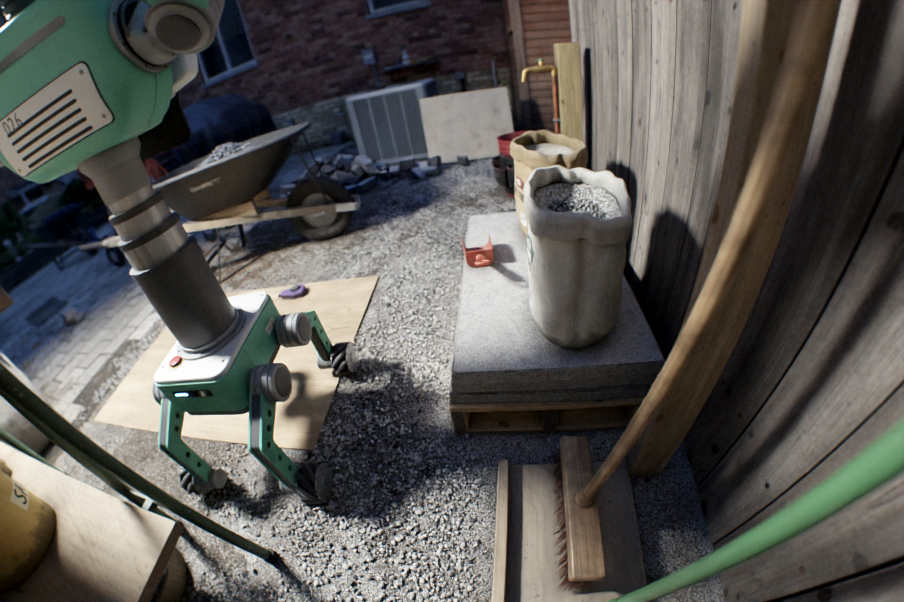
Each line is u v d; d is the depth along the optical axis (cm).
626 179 103.0
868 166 22.3
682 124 61.6
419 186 258.9
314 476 76.7
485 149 291.6
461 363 80.2
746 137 27.7
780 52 21.6
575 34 127.5
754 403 45.9
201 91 459.0
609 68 97.8
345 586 64.7
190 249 64.0
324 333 109.4
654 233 86.9
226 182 155.3
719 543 50.5
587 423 86.4
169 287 61.6
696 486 63.1
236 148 168.8
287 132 192.1
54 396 134.7
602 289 64.0
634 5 67.4
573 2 117.8
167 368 70.0
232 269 203.8
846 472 13.9
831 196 28.1
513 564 63.0
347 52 419.2
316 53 420.8
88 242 338.4
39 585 39.0
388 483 84.3
